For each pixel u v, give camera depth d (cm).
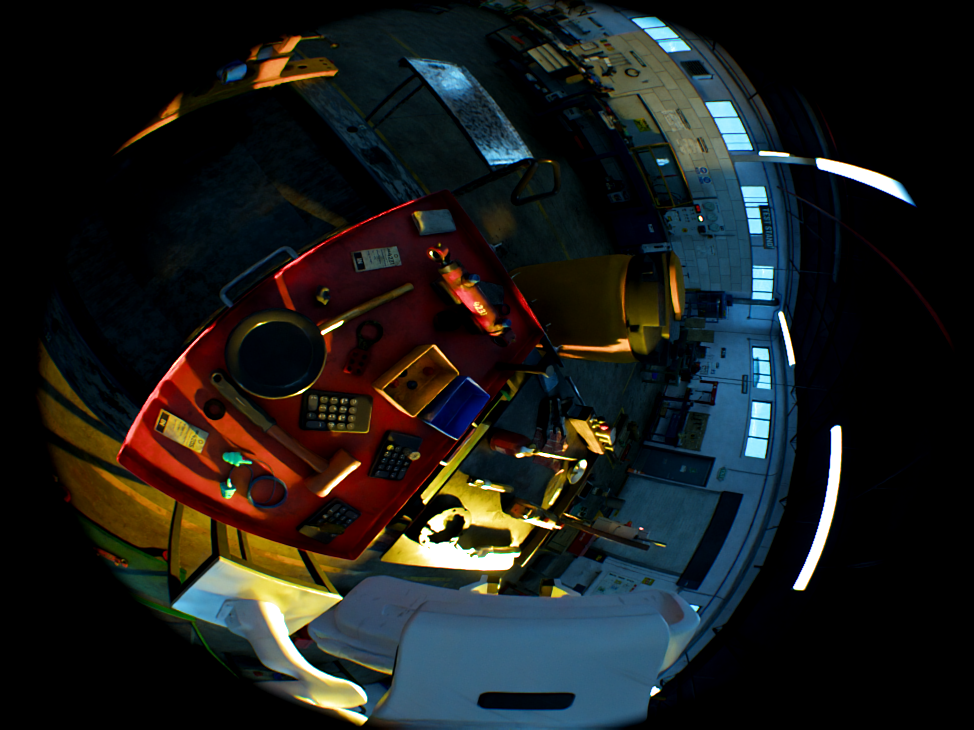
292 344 27.8
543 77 175.9
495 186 191.5
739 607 191.9
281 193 39.4
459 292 55.9
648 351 153.3
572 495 119.1
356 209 49.0
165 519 51.4
